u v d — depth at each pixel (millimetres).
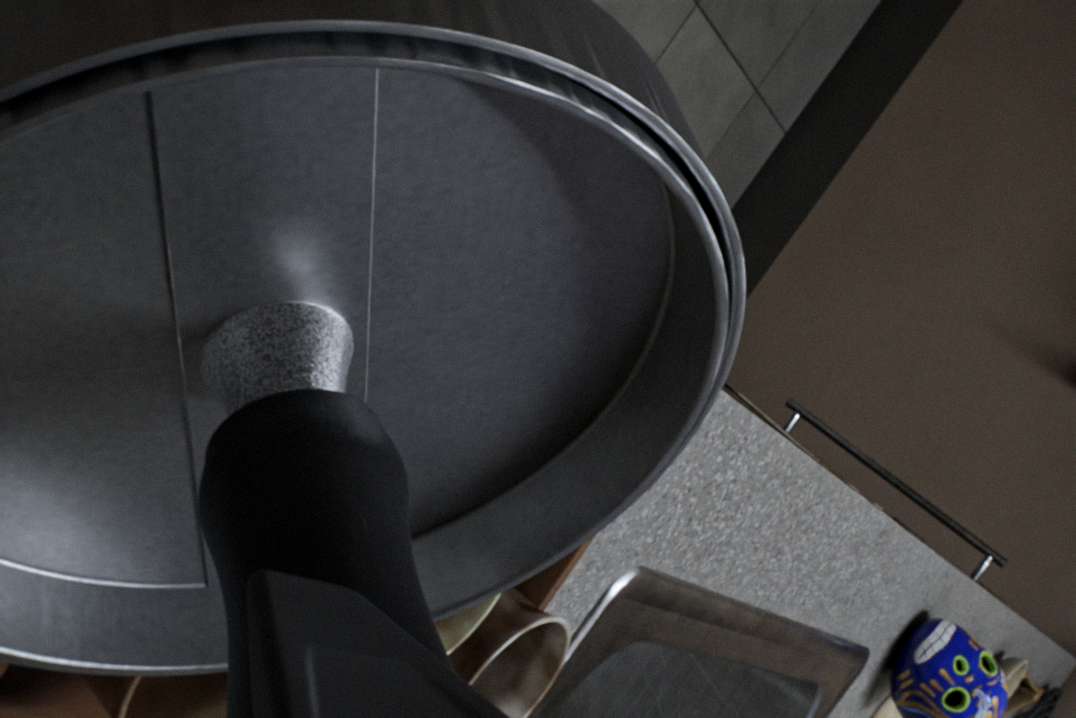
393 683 145
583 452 230
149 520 217
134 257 176
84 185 165
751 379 2472
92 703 437
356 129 169
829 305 2445
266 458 170
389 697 143
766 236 2522
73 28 141
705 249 182
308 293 188
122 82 140
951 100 2440
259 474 170
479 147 177
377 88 166
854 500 906
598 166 185
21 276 173
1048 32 2398
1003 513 2249
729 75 2307
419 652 151
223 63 140
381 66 146
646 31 2075
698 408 209
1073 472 2220
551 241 194
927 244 2399
